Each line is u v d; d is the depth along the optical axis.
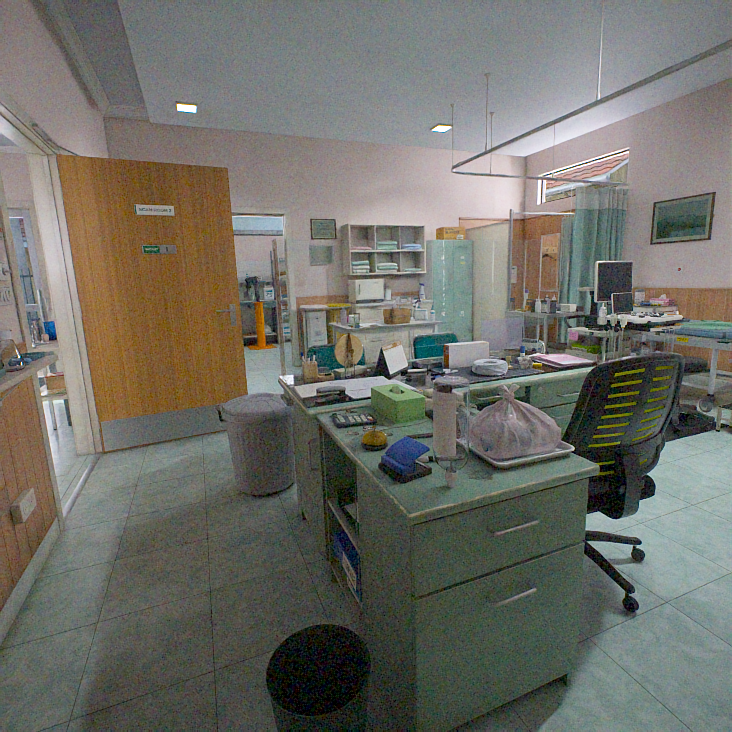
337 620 1.599
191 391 3.475
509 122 5.022
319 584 1.790
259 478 2.495
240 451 2.474
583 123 5.141
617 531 2.087
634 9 2.908
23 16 2.549
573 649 1.270
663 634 1.491
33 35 2.700
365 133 5.241
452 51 3.378
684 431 3.306
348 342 2.225
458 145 5.856
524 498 1.097
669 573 1.787
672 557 1.885
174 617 1.639
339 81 3.830
